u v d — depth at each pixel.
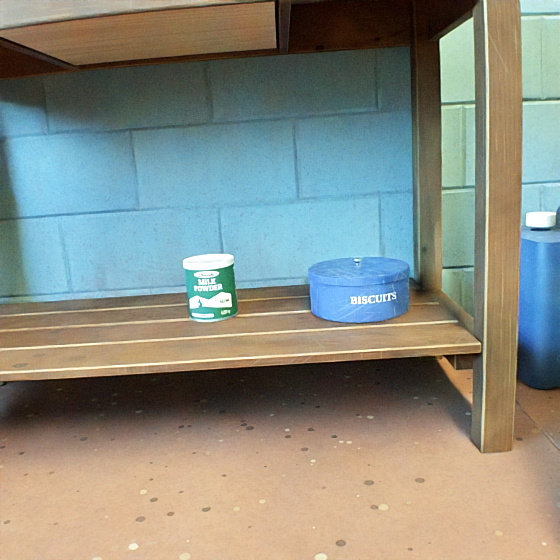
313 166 1.334
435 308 1.075
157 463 0.965
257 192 1.350
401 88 1.291
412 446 0.960
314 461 0.937
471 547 0.702
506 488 0.819
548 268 1.065
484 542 0.708
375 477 0.878
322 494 0.845
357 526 0.766
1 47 1.204
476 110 0.836
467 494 0.815
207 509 0.828
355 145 1.322
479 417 0.916
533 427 0.987
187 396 1.228
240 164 1.335
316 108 1.304
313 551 0.723
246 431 1.054
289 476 0.898
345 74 1.286
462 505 0.790
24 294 1.414
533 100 1.297
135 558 0.729
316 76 1.288
